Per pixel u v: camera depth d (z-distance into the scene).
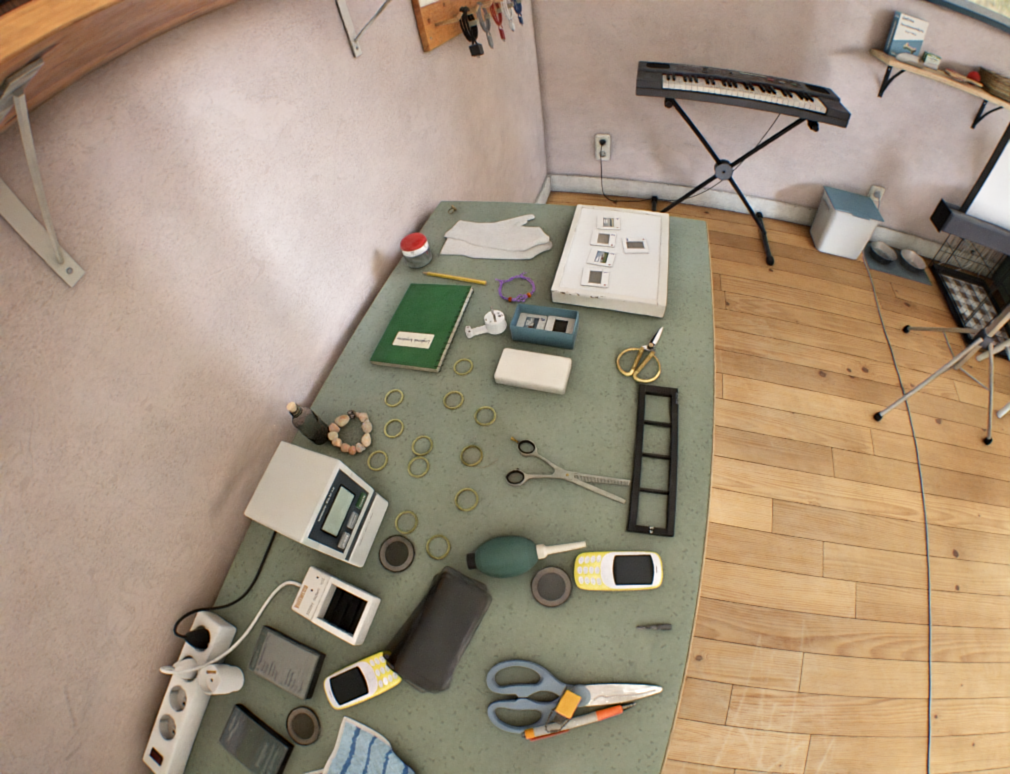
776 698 0.833
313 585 0.503
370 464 0.626
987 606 0.741
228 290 0.526
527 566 0.474
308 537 0.409
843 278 1.600
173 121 0.368
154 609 0.447
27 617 0.269
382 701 0.432
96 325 0.348
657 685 0.398
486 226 0.918
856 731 0.708
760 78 1.241
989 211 0.586
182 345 0.469
